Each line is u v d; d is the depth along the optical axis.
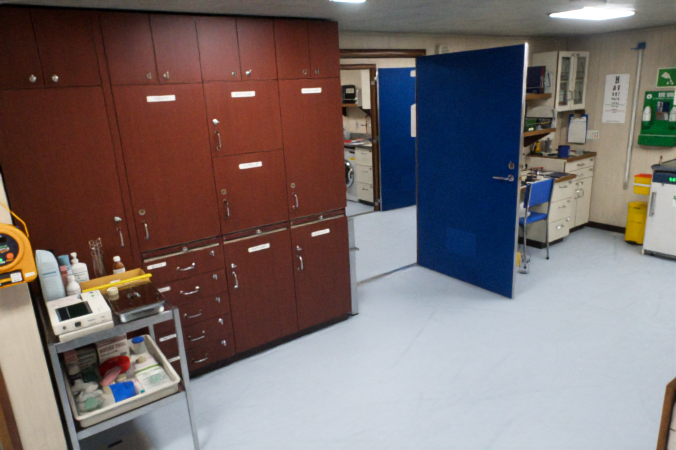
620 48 5.131
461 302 3.981
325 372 3.094
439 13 3.160
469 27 4.056
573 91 5.283
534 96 4.955
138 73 2.526
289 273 3.330
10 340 1.882
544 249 5.114
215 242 2.969
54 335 2.032
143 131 2.596
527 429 2.498
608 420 2.533
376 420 2.624
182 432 2.609
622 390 2.767
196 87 2.714
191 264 2.902
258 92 2.936
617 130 5.321
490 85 3.730
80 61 2.364
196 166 2.803
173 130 2.687
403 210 7.012
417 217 4.776
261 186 3.073
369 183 7.214
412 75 4.744
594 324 3.518
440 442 2.439
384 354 3.267
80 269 2.442
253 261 3.146
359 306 4.004
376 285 4.410
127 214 2.634
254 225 3.099
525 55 3.454
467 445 2.409
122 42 2.454
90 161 2.475
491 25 3.994
